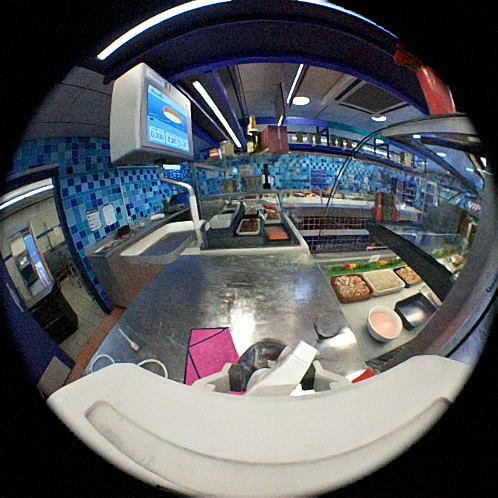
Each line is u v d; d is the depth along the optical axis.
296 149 2.025
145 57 0.117
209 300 0.588
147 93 0.201
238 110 1.659
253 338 0.418
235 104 1.458
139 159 0.329
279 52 0.219
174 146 0.404
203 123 0.898
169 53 0.156
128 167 1.801
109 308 1.442
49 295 0.651
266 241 0.999
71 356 0.602
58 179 0.607
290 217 2.347
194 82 0.368
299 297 0.563
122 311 1.512
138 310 0.516
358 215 2.196
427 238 2.285
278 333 0.426
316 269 0.722
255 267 0.793
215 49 0.195
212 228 0.998
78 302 1.473
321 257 0.820
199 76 0.339
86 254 1.159
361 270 0.750
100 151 1.143
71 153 0.680
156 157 0.374
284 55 0.225
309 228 2.402
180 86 0.355
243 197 2.539
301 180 4.086
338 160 4.116
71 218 0.910
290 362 0.073
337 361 0.298
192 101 0.496
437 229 0.214
